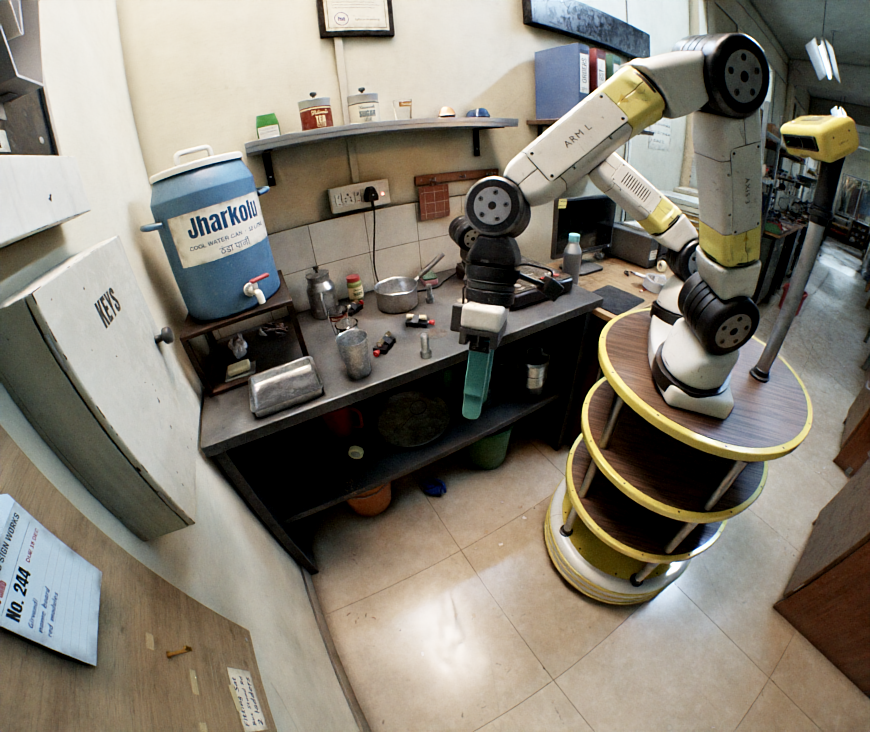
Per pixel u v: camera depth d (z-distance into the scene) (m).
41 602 0.123
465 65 1.008
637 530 0.803
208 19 0.590
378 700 0.789
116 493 0.290
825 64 1.281
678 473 0.692
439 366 0.890
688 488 0.653
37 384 0.202
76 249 0.357
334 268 1.173
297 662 0.605
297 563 1.112
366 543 1.291
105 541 0.246
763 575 0.873
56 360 0.207
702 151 0.332
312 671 0.651
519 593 1.072
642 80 0.260
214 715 0.237
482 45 0.986
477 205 0.374
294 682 0.523
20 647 0.091
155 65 0.590
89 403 0.239
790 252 2.732
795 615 0.658
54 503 0.194
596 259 1.660
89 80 0.370
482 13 0.913
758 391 0.577
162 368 0.442
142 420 0.332
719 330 0.454
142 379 0.364
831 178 0.335
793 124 0.347
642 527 0.807
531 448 1.642
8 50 0.111
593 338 1.273
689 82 0.247
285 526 1.022
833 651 0.489
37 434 0.214
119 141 0.543
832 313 2.481
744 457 0.468
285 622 0.689
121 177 0.554
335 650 0.917
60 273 0.220
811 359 1.903
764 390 0.576
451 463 1.614
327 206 1.070
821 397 1.561
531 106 1.205
